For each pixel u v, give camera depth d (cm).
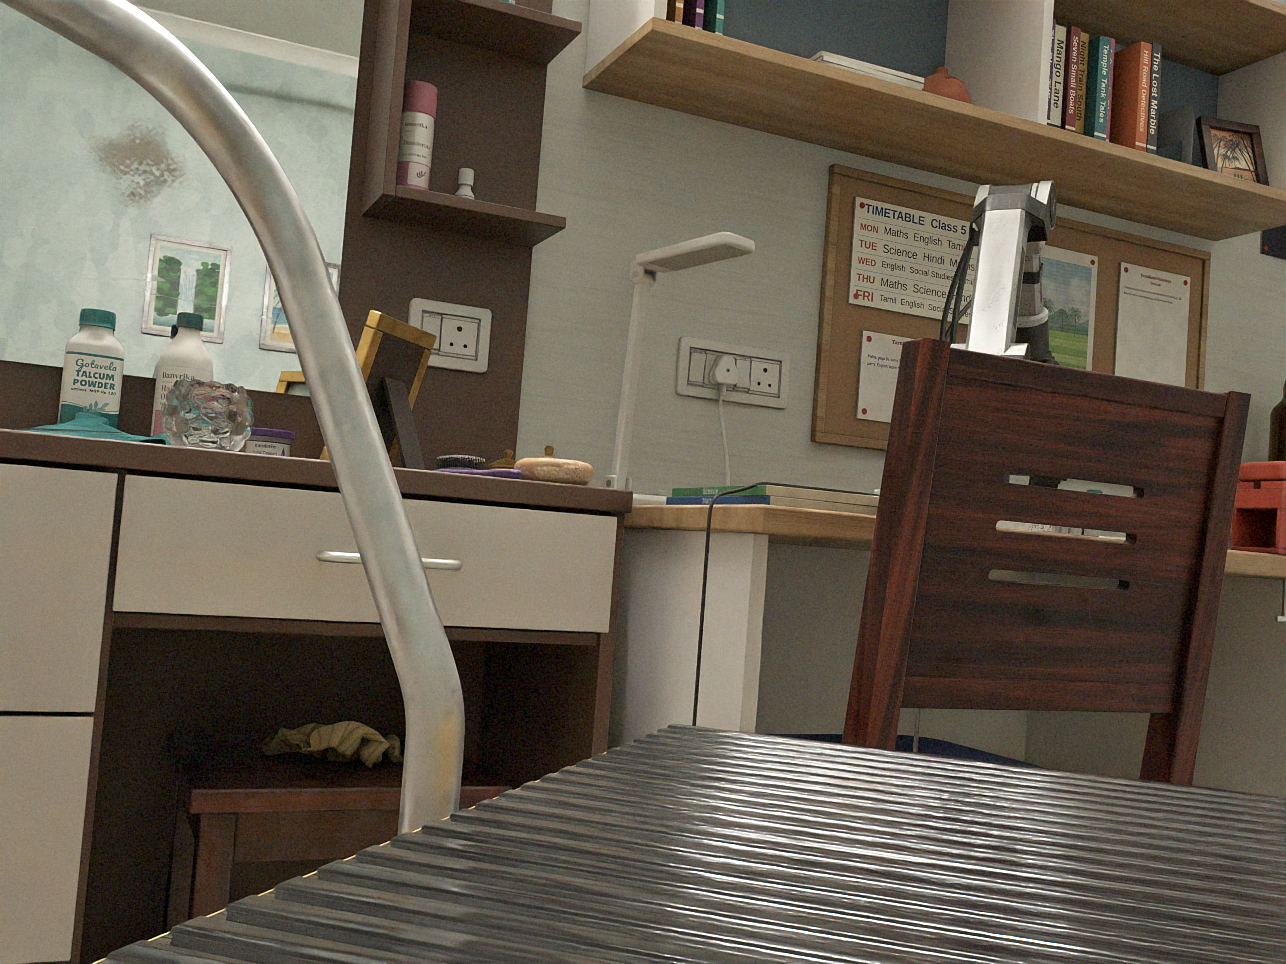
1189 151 203.7
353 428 44.7
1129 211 214.3
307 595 117.3
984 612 113.6
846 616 188.9
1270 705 162.7
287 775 125.0
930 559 110.4
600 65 169.8
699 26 160.6
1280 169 215.2
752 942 19.5
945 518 110.6
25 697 107.1
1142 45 196.3
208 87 43.6
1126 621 121.0
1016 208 150.9
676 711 133.2
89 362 140.2
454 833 25.4
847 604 189.0
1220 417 122.2
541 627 127.1
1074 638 118.5
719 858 25.1
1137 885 25.2
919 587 110.3
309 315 45.4
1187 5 202.3
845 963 19.0
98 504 109.8
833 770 36.4
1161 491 120.9
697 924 20.3
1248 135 216.0
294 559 116.8
